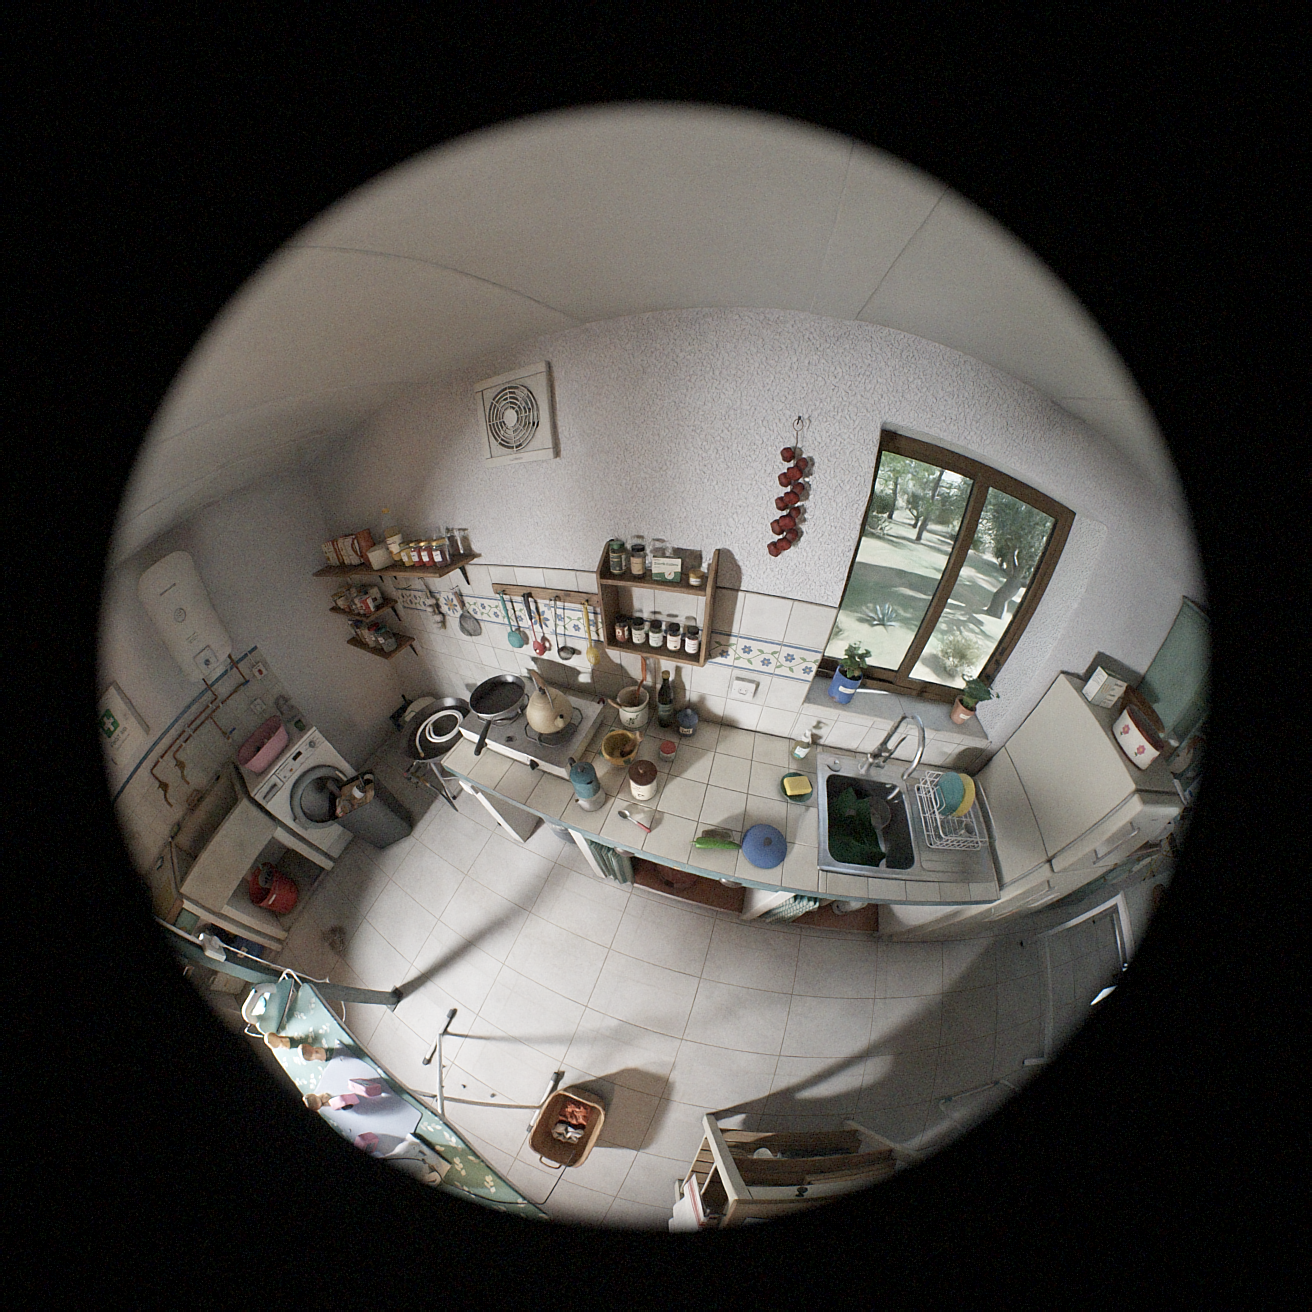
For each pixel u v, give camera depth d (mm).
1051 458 342
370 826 1389
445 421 840
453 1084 554
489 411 768
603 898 1485
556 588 1161
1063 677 583
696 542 900
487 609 1365
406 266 162
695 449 735
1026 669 733
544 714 1067
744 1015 975
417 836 1651
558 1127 458
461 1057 691
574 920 1378
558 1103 595
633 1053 844
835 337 446
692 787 1089
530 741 1137
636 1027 952
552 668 1467
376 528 1293
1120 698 452
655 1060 817
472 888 1451
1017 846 621
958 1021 609
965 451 520
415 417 847
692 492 812
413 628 1721
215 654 706
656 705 1388
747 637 1032
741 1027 928
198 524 549
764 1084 670
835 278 264
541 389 694
